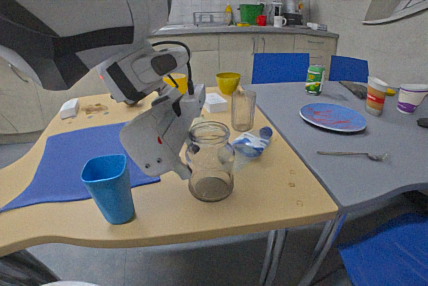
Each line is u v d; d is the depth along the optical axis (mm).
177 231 346
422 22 1213
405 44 1254
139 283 948
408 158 496
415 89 714
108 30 188
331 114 708
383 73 1456
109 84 298
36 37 144
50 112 1940
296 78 1410
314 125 655
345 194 408
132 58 284
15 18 142
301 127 644
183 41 1863
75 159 507
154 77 295
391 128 646
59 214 359
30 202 368
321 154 523
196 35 1854
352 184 431
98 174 353
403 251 561
